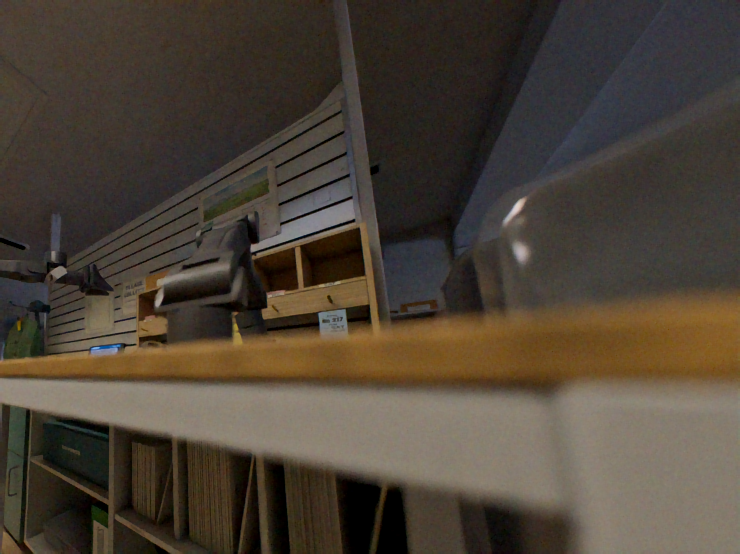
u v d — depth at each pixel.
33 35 1.063
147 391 0.099
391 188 1.905
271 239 0.907
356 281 0.607
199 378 0.084
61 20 1.018
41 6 0.980
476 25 1.022
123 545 0.615
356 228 0.616
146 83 1.234
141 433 0.695
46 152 1.621
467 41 1.071
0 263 0.718
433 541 0.221
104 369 0.115
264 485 0.405
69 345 1.821
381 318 0.686
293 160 0.879
